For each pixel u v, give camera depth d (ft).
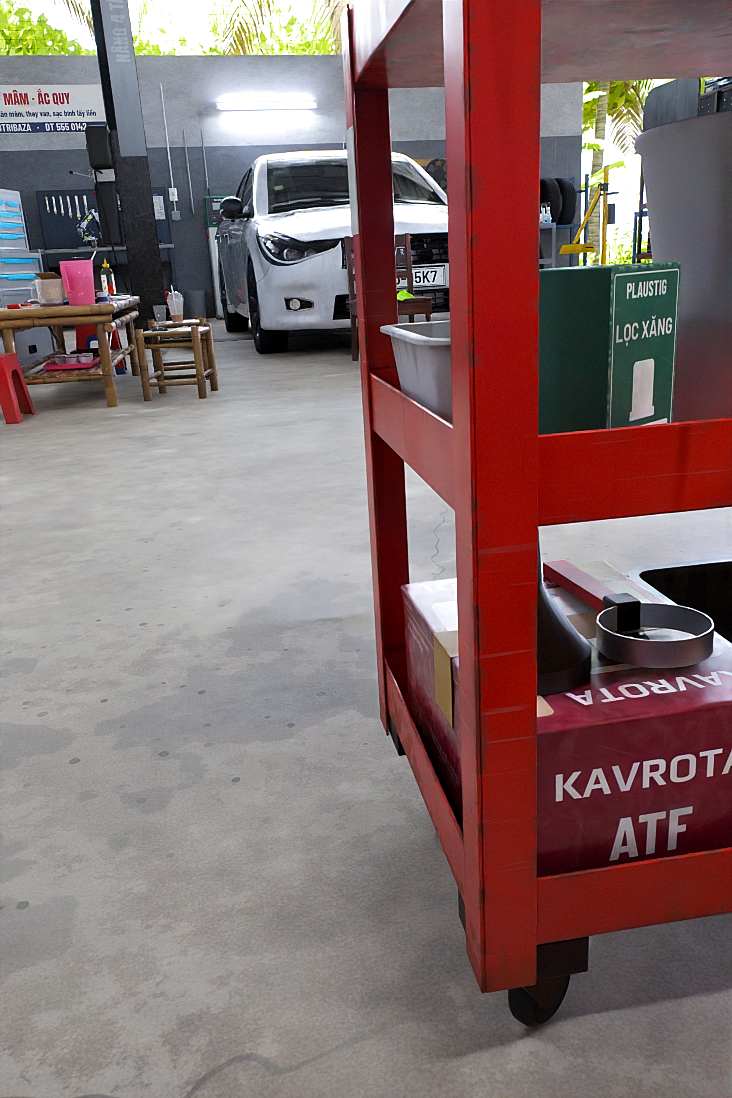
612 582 2.608
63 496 7.842
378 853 2.855
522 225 1.460
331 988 2.336
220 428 10.826
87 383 16.319
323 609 4.912
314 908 2.628
